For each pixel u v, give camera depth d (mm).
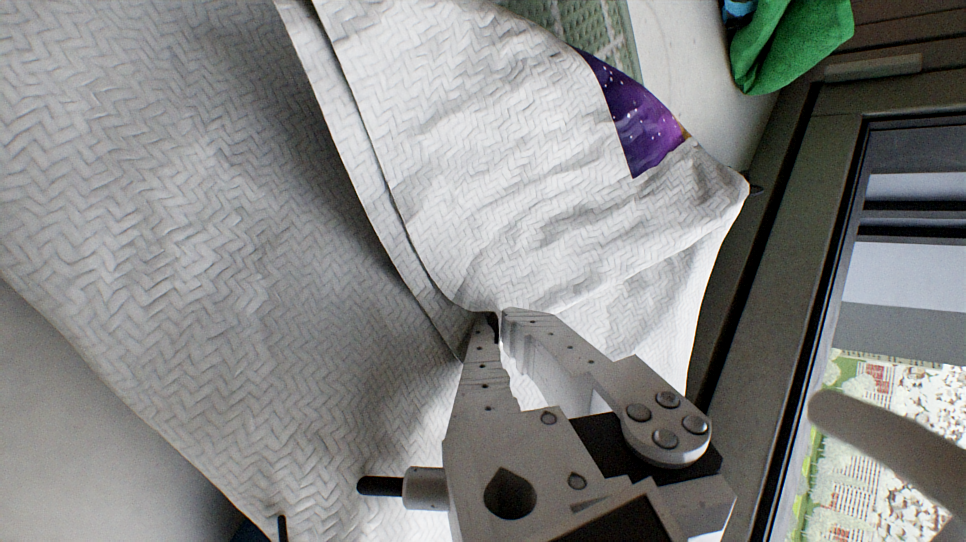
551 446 136
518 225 198
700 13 397
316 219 155
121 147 117
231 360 127
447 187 169
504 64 167
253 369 130
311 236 152
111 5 123
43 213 104
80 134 111
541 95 178
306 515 136
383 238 159
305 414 137
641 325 246
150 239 118
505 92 170
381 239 159
